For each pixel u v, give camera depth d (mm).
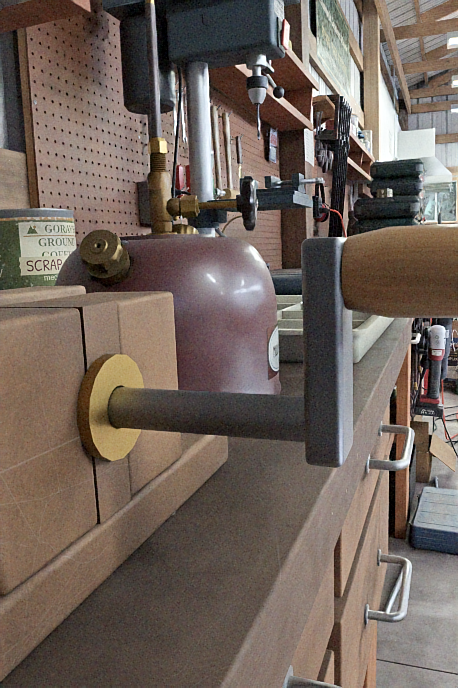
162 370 207
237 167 2118
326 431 142
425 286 128
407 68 7969
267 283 378
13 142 1120
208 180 1206
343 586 424
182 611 160
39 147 1087
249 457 279
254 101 1147
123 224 1379
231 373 350
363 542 539
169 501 215
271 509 222
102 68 1279
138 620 157
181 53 1142
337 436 142
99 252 314
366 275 132
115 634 151
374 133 5450
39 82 1081
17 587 140
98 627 154
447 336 2434
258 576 176
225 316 343
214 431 158
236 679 137
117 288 334
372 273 131
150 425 164
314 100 2708
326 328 138
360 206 2984
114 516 179
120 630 153
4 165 1031
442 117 9368
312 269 137
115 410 166
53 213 848
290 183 1154
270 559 186
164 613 160
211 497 235
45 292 231
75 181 1196
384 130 6165
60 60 1138
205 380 342
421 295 129
